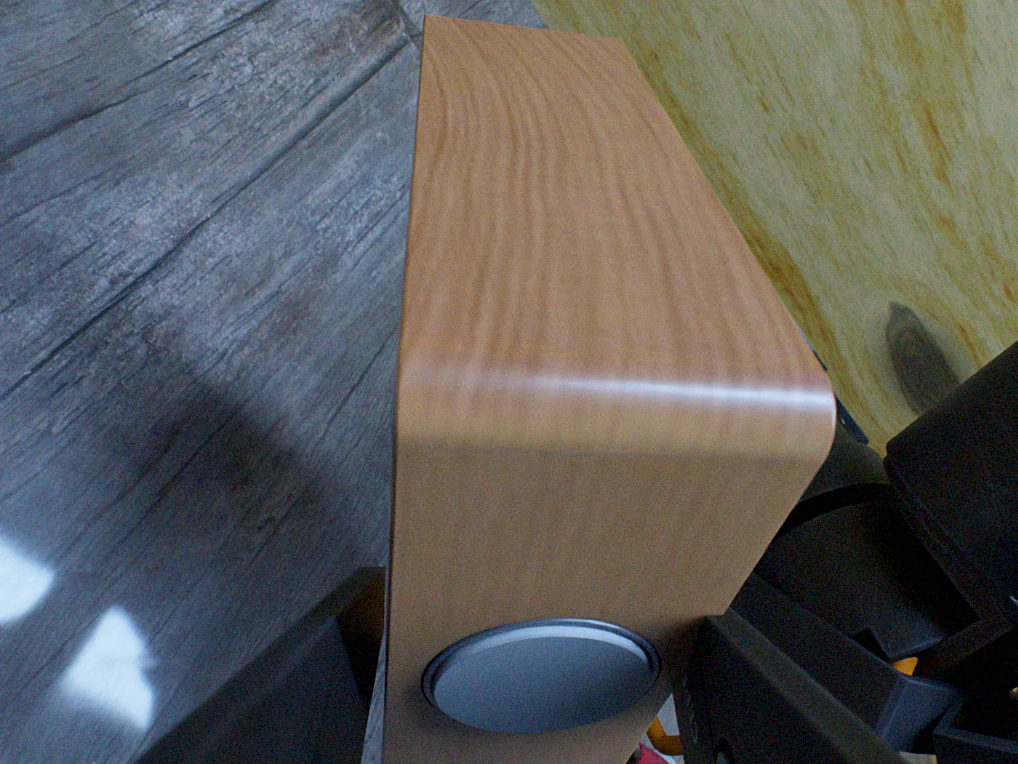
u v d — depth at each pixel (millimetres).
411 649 92
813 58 529
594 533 77
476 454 67
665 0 535
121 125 292
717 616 90
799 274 666
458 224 84
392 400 362
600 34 569
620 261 83
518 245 82
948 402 176
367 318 363
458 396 64
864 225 610
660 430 67
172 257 294
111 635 245
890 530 188
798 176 598
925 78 514
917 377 705
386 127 408
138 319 278
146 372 275
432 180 92
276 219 337
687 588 86
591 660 95
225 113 330
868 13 497
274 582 292
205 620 269
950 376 691
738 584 86
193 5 332
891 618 171
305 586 302
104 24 297
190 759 51
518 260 80
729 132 591
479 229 84
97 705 237
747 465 71
